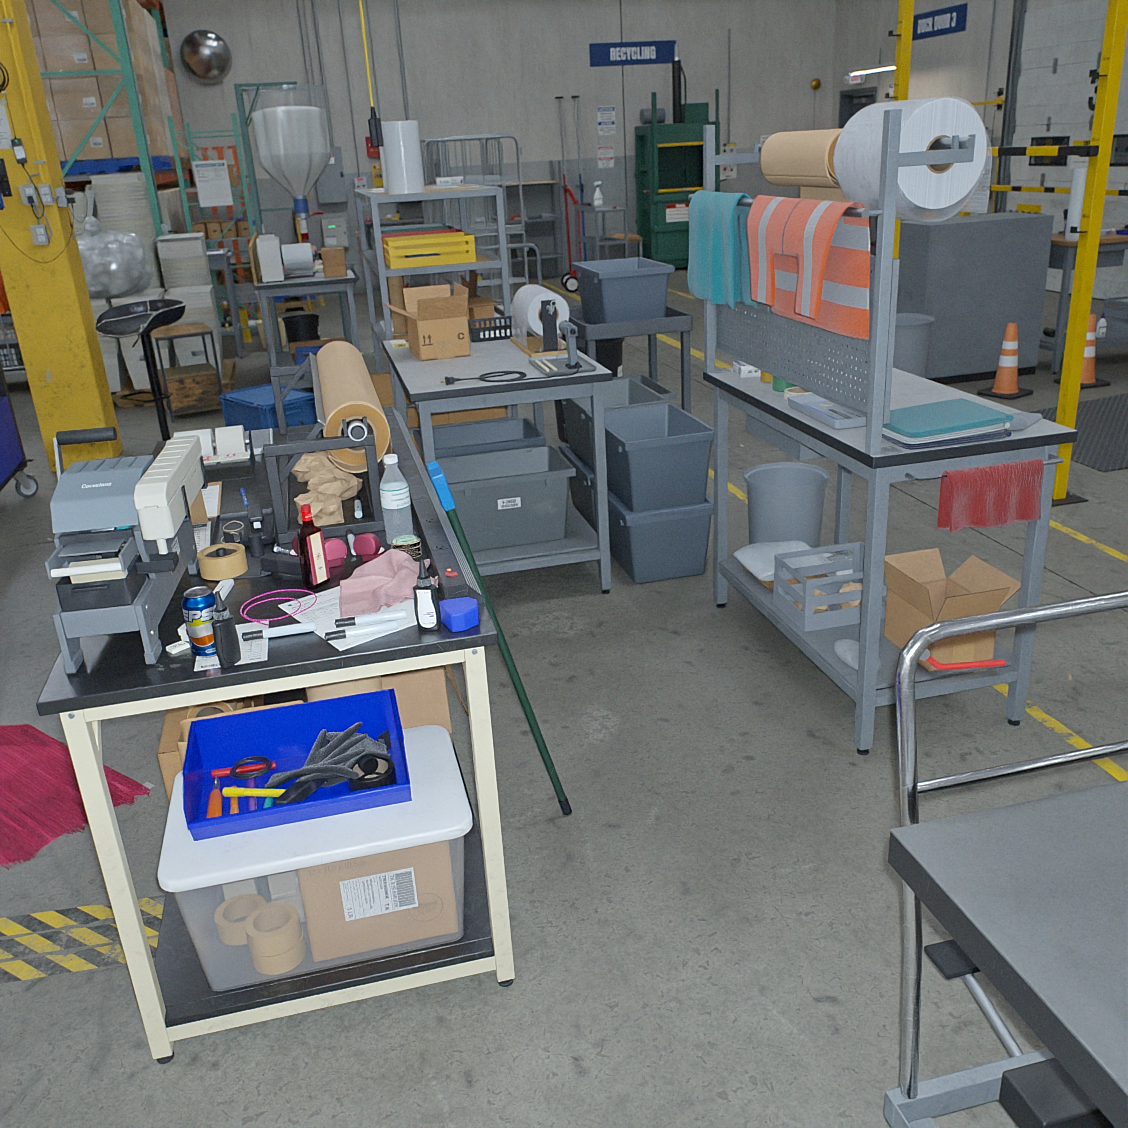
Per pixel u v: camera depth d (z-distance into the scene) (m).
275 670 1.851
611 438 4.170
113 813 1.929
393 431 3.184
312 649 1.905
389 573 2.210
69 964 2.406
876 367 2.574
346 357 2.961
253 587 2.199
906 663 1.532
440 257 4.860
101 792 1.881
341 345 3.150
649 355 5.840
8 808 3.007
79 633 1.837
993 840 1.465
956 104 2.492
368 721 2.385
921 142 2.504
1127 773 2.869
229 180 10.086
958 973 1.910
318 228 13.617
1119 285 9.850
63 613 1.820
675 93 13.632
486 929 2.279
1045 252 7.043
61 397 6.260
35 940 2.488
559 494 4.151
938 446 2.688
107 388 6.580
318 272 7.822
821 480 4.198
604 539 4.115
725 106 14.309
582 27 13.523
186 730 2.494
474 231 8.697
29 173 5.812
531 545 4.202
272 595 2.152
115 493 1.883
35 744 3.338
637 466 4.073
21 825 2.924
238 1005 2.115
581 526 4.377
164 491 1.854
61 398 6.262
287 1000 2.140
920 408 2.854
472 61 13.354
